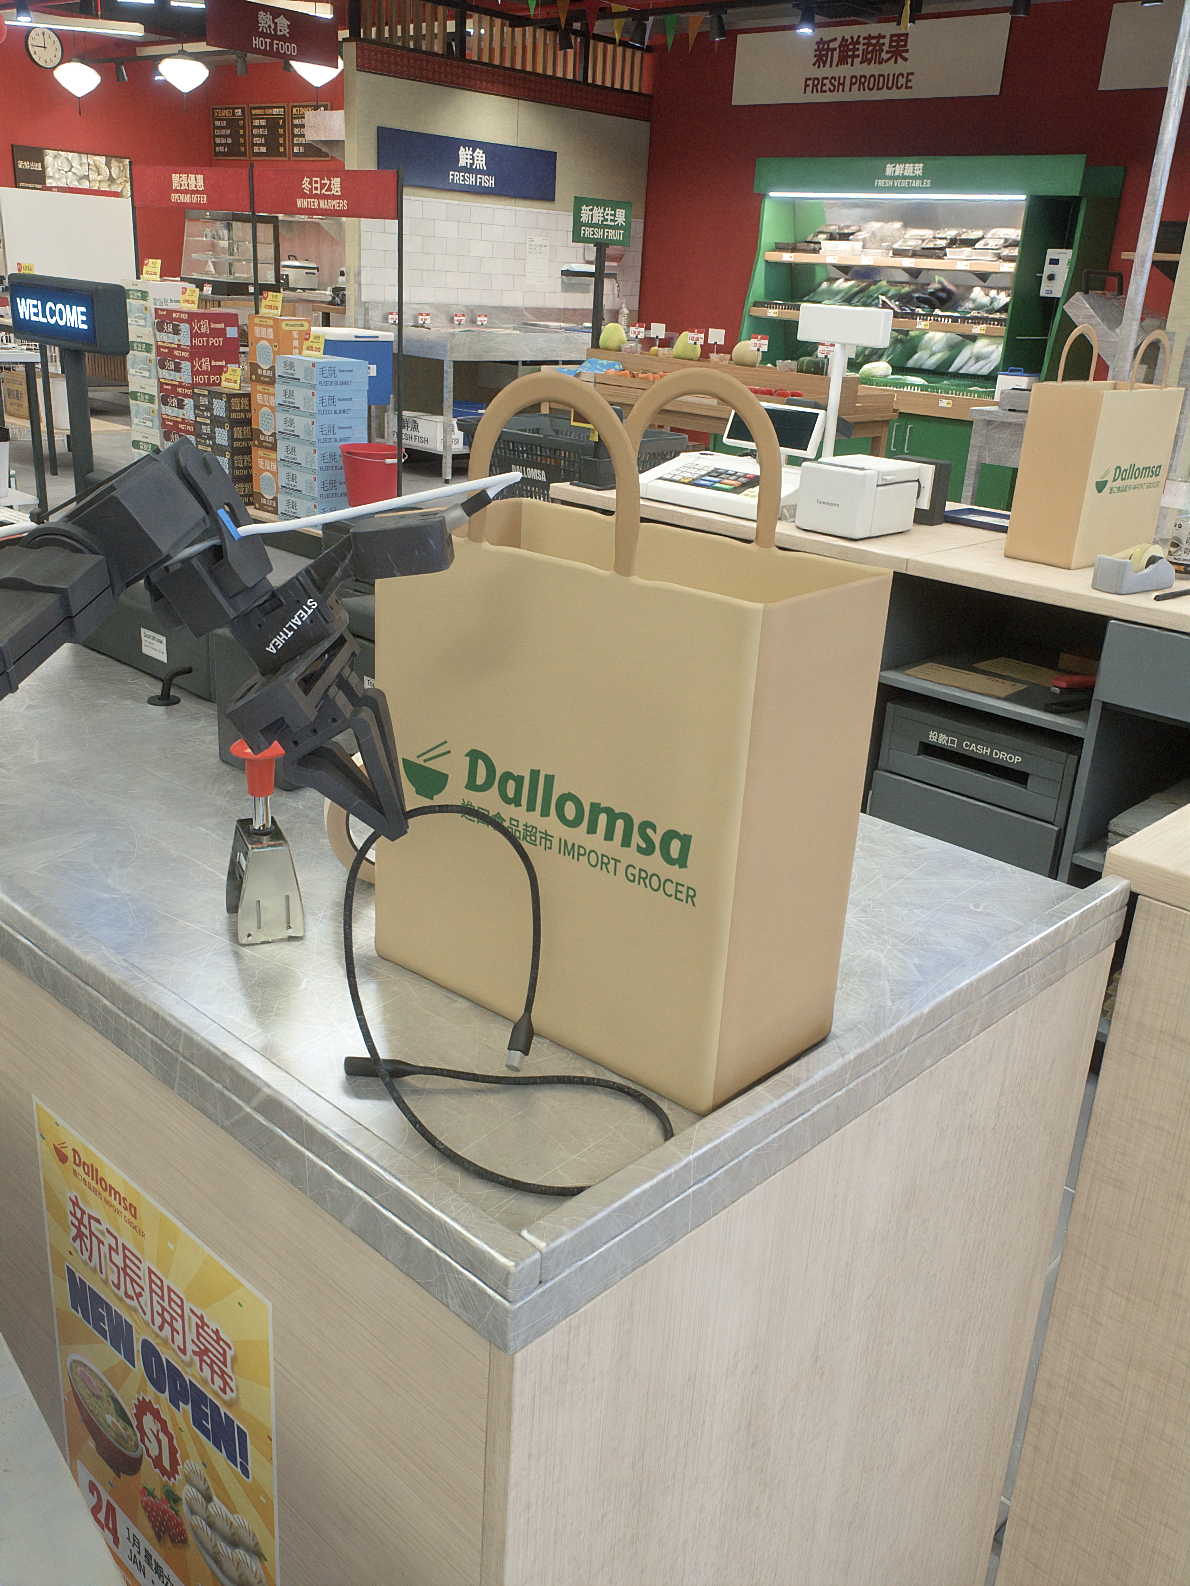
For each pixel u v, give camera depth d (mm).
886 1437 1050
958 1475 1205
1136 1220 1167
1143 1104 1139
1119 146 7815
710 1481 849
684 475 2884
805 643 726
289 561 6151
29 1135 1029
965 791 2525
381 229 8565
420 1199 678
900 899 1091
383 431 9013
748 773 718
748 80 9319
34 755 1276
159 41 11953
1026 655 2760
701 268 9923
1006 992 974
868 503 2555
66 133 12597
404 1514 762
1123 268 7938
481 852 860
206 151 13578
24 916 936
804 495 2619
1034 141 8127
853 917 1055
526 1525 706
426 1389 718
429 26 8476
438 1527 740
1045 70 8002
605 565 916
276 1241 797
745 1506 897
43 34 12210
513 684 807
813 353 9384
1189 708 2166
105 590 609
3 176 12316
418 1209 678
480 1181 727
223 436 6525
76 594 586
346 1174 718
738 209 9604
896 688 2644
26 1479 632
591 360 7282
